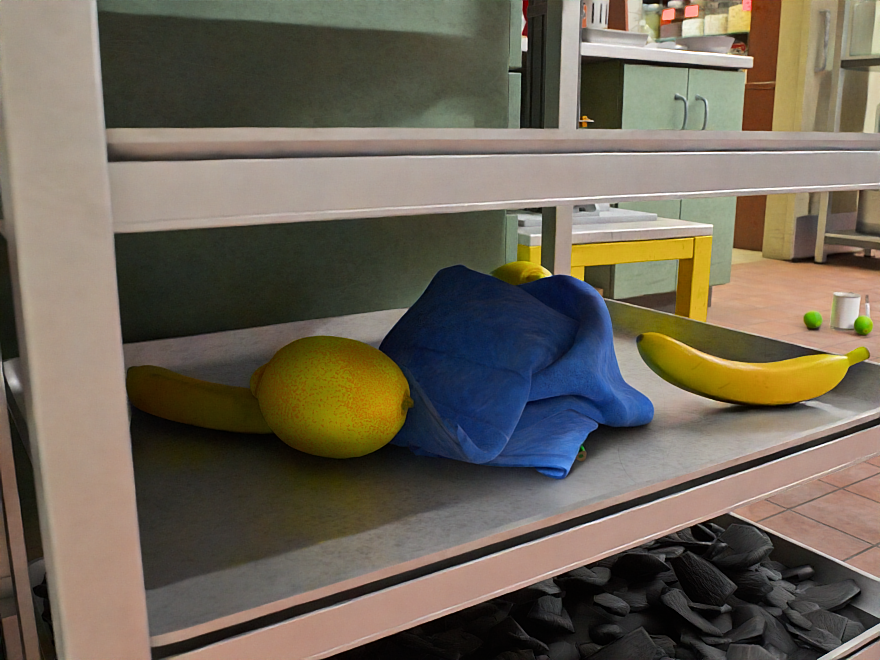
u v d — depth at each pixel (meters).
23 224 0.216
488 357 0.543
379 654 0.590
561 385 0.522
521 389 0.510
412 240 0.880
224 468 0.497
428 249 0.893
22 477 0.714
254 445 0.533
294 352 0.493
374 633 0.336
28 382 0.231
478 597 0.363
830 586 0.658
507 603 0.657
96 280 0.229
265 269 0.798
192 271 0.761
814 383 0.597
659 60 2.481
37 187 0.216
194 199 0.264
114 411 0.238
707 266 1.257
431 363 0.568
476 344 0.555
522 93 2.847
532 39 1.285
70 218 0.222
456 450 0.484
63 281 0.224
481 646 0.589
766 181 0.414
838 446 0.499
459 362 0.555
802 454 0.479
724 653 0.573
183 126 0.731
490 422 0.499
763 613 0.606
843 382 0.644
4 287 0.678
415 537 0.413
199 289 0.767
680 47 2.663
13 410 0.518
